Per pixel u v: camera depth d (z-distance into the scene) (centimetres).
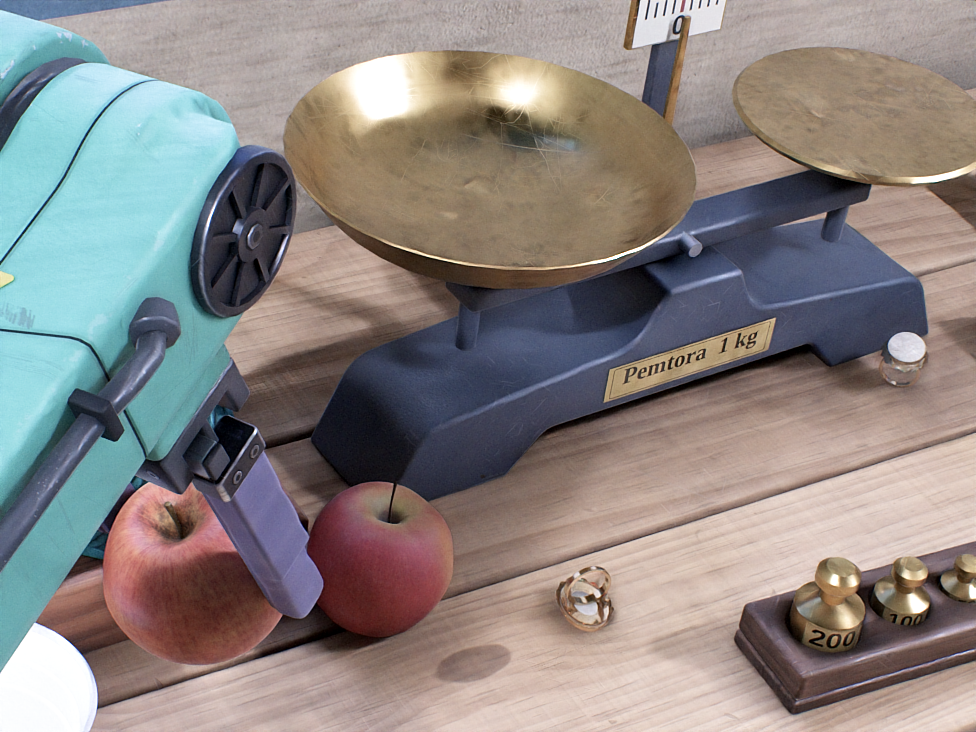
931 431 103.9
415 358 95.9
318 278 108.3
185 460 59.7
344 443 95.8
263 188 47.8
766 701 87.6
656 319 96.6
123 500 71.5
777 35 124.4
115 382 44.3
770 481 99.3
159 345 45.0
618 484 97.9
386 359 95.8
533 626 89.6
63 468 43.1
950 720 87.9
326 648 87.1
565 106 95.2
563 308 98.9
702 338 99.4
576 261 87.8
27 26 48.8
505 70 95.7
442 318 106.8
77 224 45.6
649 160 92.2
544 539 94.2
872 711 87.8
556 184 93.1
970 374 108.2
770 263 104.5
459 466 94.8
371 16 108.1
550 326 97.8
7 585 43.8
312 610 88.9
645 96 96.3
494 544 93.5
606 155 93.7
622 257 84.0
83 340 43.8
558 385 95.4
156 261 45.2
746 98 100.9
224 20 103.5
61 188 46.3
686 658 89.1
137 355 44.7
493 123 95.3
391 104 94.2
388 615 85.2
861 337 106.9
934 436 103.7
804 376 106.4
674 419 102.3
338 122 92.0
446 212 90.7
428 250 87.9
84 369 43.9
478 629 89.0
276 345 103.4
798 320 102.9
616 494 97.3
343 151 91.6
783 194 101.3
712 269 97.8
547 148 94.6
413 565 84.7
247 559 65.7
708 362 100.7
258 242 48.1
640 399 103.3
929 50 132.3
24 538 42.4
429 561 85.1
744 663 89.2
